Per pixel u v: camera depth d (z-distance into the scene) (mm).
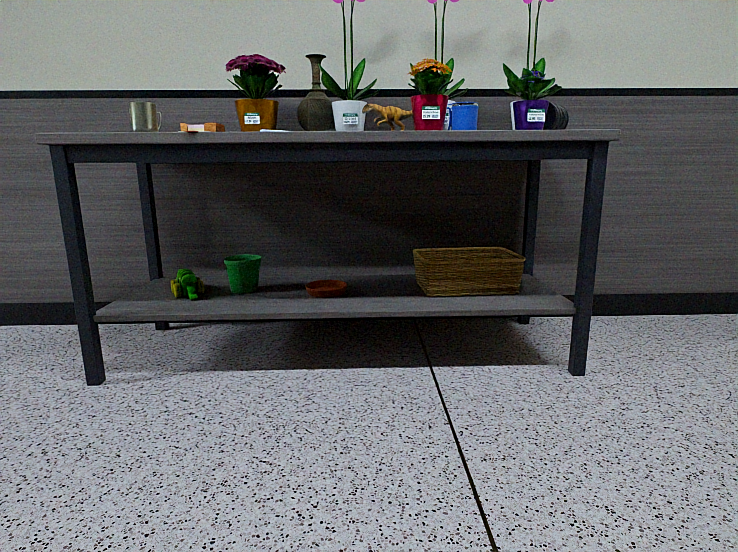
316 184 1910
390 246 1976
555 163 1917
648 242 2003
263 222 1939
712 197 1967
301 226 1947
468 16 1786
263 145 1307
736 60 1849
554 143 1327
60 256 1948
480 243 1984
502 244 1988
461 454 1087
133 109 1465
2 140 1838
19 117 1821
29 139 1840
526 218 1876
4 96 1802
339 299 1569
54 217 1911
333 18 1775
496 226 1970
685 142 1913
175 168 1880
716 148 1921
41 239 1930
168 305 1516
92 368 1431
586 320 1440
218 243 1954
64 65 1786
